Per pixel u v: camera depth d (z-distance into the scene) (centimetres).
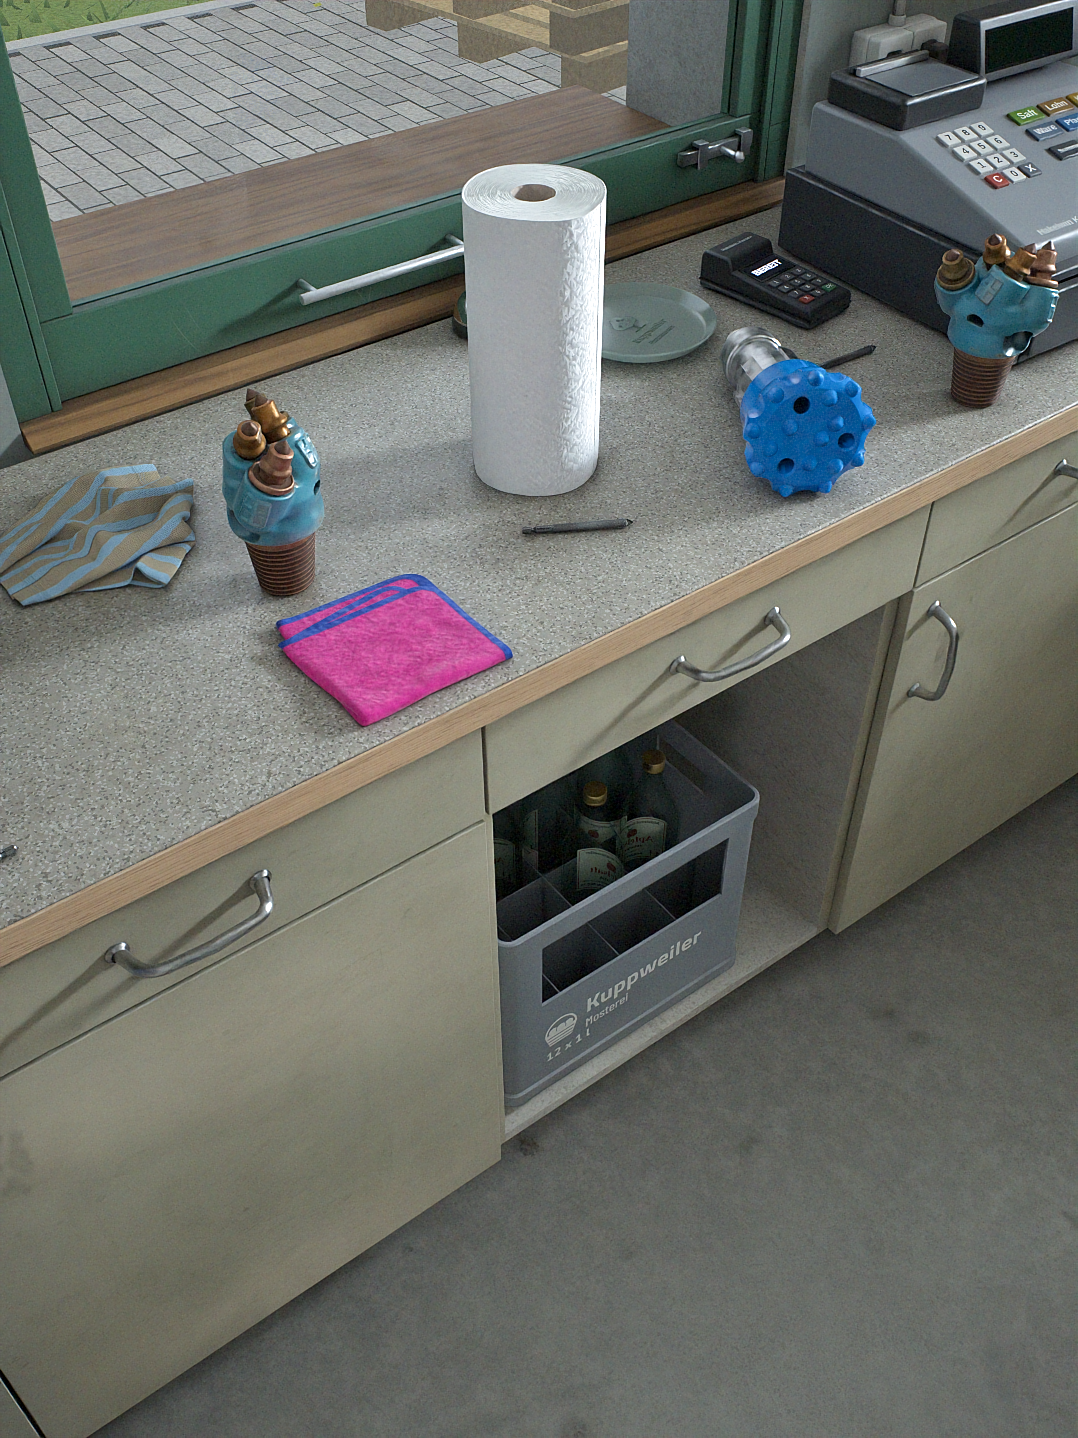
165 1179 131.2
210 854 105.7
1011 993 204.0
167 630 121.4
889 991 204.3
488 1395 162.4
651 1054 196.5
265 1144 138.4
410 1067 147.2
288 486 114.6
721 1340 167.0
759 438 131.5
